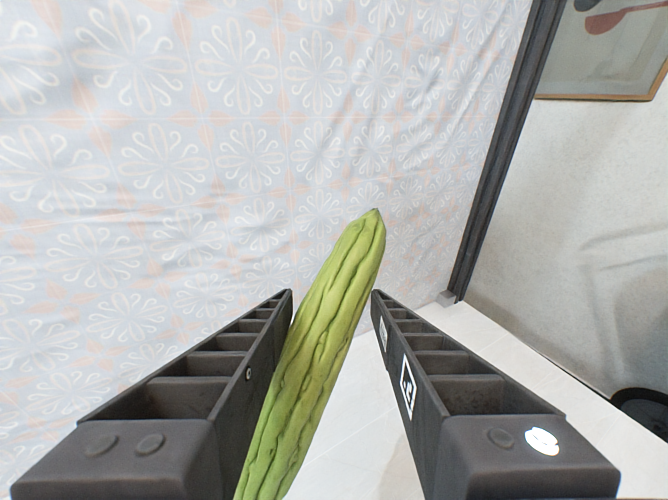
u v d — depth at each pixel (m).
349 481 0.314
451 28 0.306
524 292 1.479
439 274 0.553
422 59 0.306
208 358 0.082
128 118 0.203
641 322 1.107
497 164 0.436
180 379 0.070
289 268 0.347
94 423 0.054
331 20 0.241
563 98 1.111
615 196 1.073
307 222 0.328
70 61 0.176
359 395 0.405
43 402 0.267
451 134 0.384
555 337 1.405
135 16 0.181
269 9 0.215
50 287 0.226
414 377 0.077
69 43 0.172
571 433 0.054
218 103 0.227
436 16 0.291
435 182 0.415
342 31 0.250
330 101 0.274
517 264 1.470
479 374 0.074
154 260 0.258
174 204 0.245
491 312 1.685
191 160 0.236
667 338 1.056
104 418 0.059
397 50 0.286
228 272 0.305
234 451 0.067
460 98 0.362
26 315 0.227
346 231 0.162
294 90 0.252
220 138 0.240
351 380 0.426
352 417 0.377
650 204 1.000
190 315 0.305
